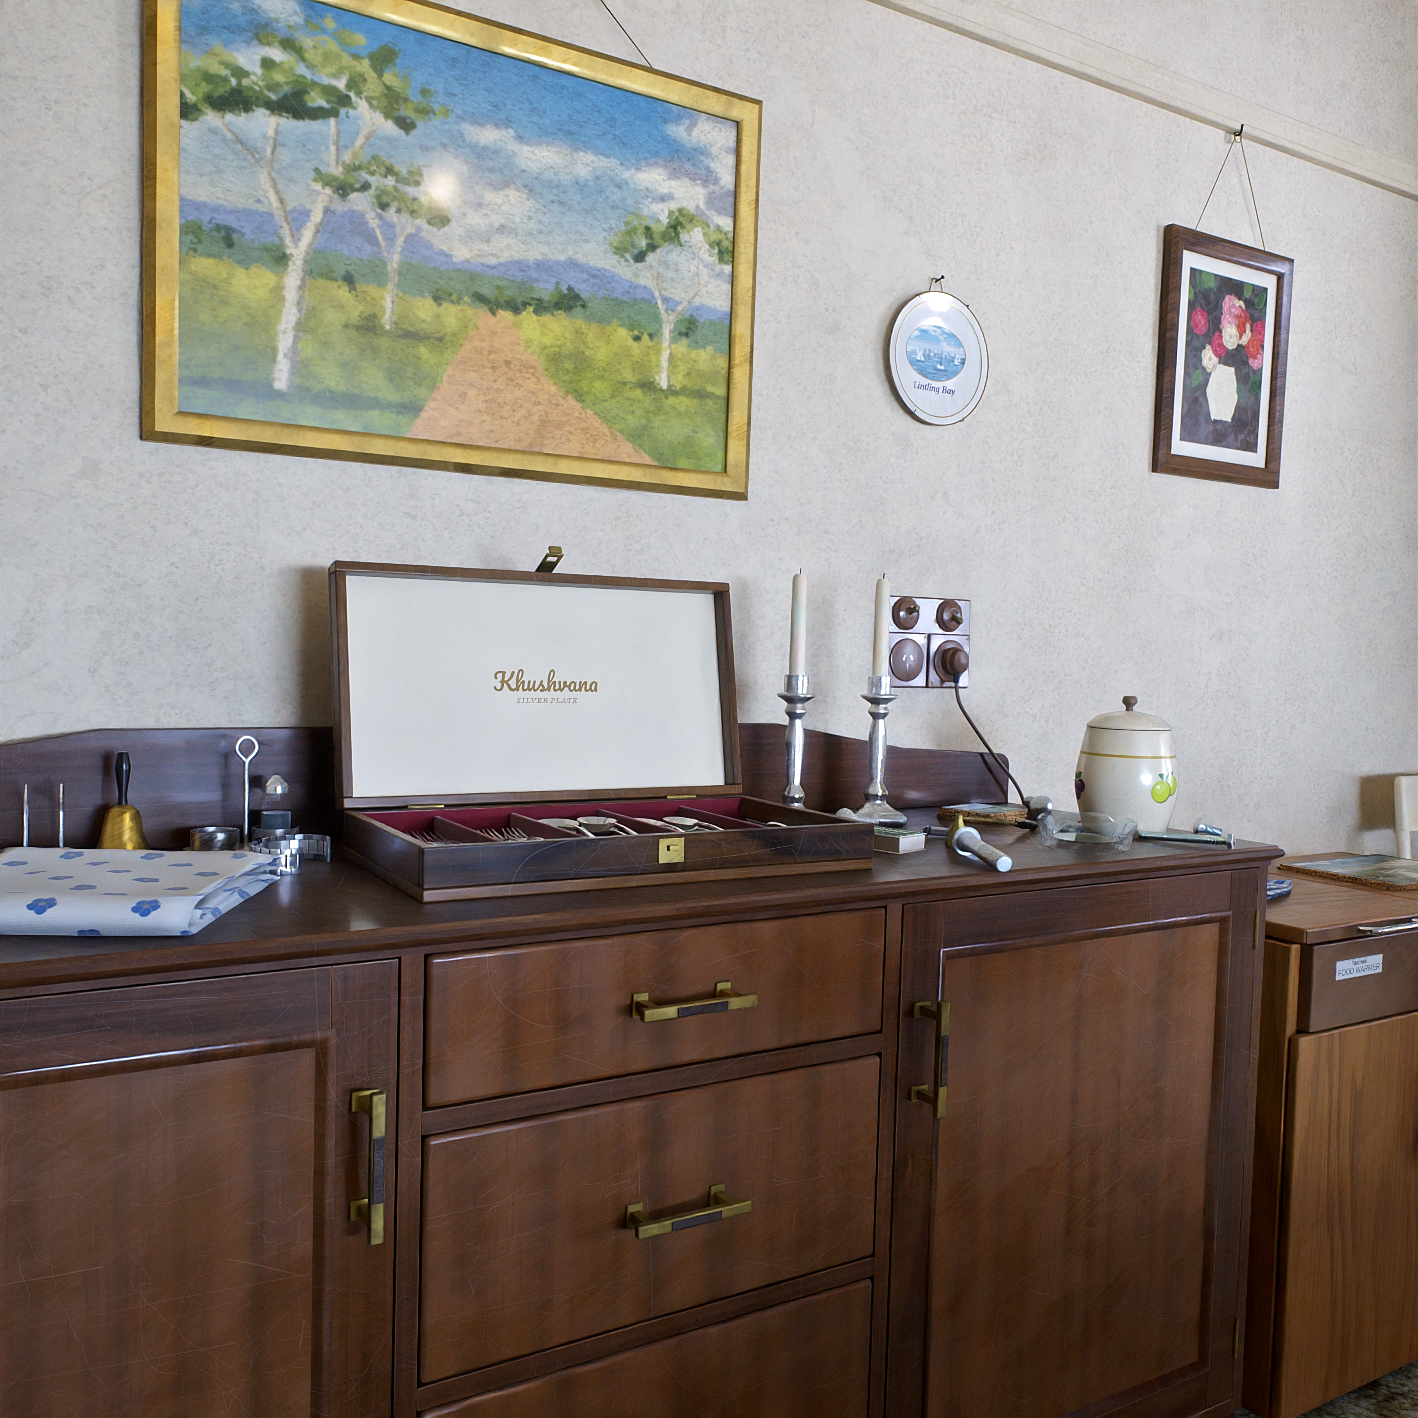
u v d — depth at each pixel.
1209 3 2.284
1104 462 2.216
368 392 1.537
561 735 1.553
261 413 1.475
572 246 1.661
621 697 1.599
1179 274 2.252
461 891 1.180
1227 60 2.319
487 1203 1.129
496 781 1.506
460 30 1.553
